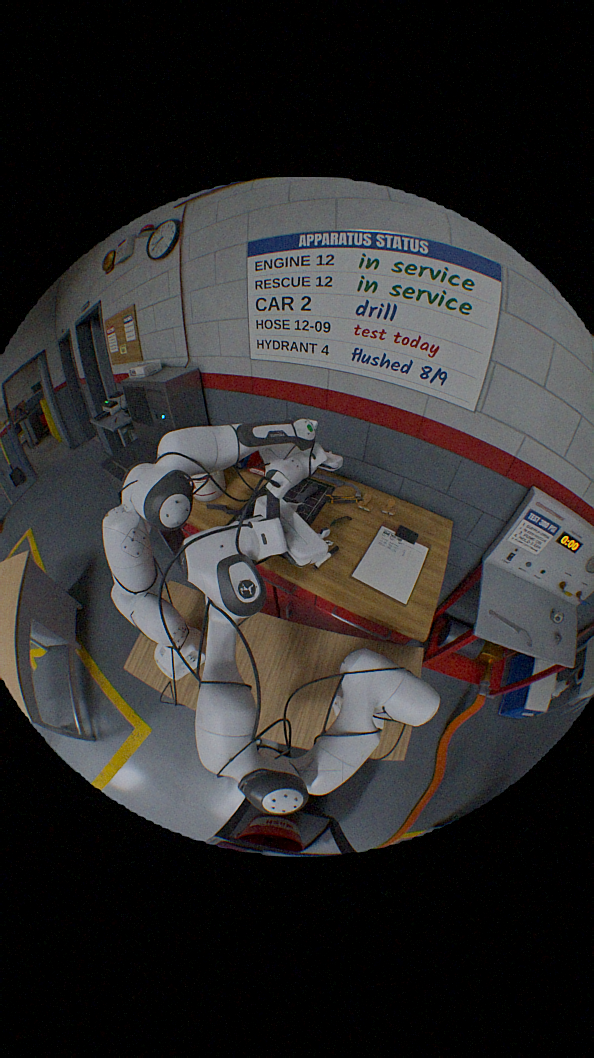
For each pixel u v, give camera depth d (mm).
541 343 402
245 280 759
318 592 840
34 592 956
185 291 887
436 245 365
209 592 410
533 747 613
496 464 793
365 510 1094
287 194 335
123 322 1191
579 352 287
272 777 248
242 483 1201
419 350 693
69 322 1498
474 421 750
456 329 569
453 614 1484
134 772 714
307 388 1032
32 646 1105
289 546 512
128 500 445
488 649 1137
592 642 681
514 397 599
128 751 831
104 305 1137
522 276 250
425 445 928
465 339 575
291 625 891
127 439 3058
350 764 310
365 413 980
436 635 1419
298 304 767
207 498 1101
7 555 1684
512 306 385
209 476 529
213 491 1088
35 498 2447
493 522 946
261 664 785
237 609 403
